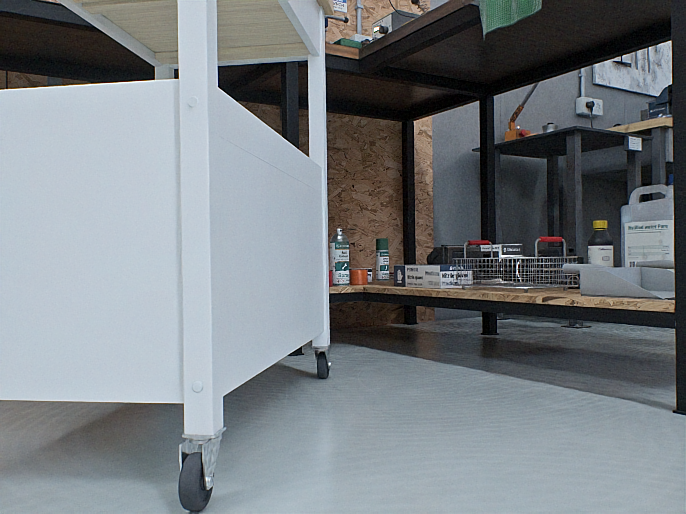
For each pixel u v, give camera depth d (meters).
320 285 1.438
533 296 1.423
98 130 0.763
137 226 0.756
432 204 2.867
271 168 1.031
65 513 0.722
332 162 2.588
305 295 1.276
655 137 2.818
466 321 2.824
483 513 0.705
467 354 1.863
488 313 2.315
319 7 1.479
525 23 1.716
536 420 1.102
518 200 3.163
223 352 0.789
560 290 1.610
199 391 0.732
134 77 2.111
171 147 0.750
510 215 3.132
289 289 1.141
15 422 1.139
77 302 0.768
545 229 3.267
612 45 1.866
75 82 2.070
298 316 1.210
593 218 3.473
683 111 1.121
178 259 0.749
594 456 0.900
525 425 1.070
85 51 1.892
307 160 1.317
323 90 1.482
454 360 1.757
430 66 2.089
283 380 1.501
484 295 1.555
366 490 0.780
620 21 1.711
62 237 0.771
